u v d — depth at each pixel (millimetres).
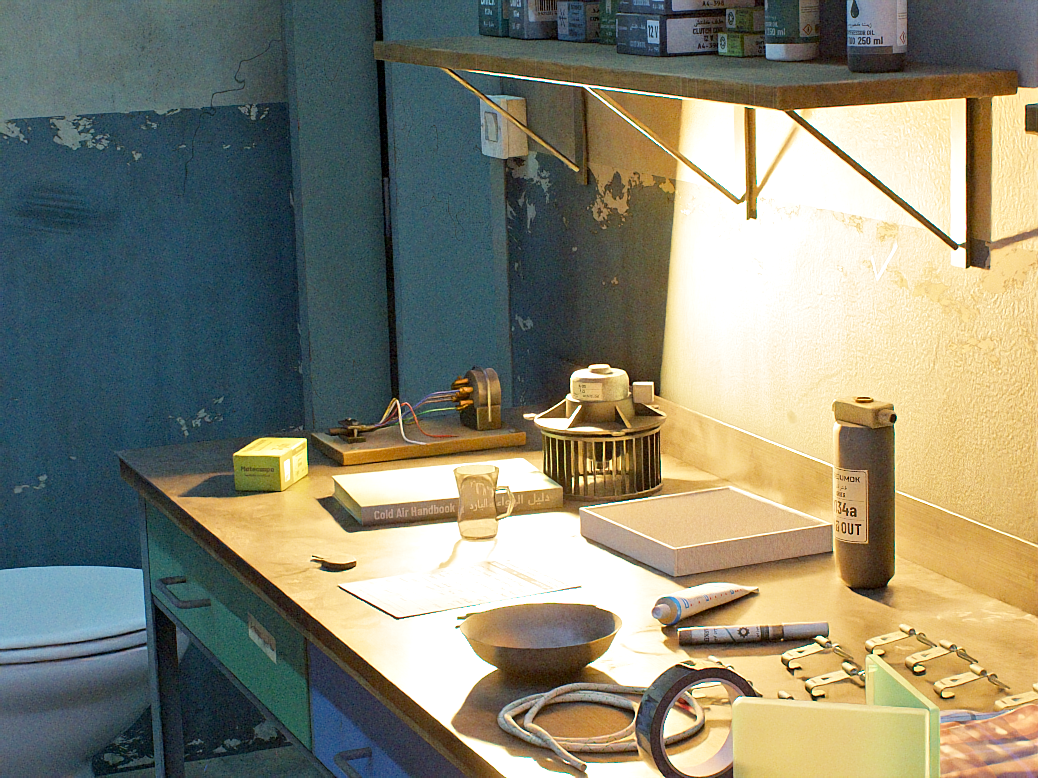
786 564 2626
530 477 2964
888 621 2405
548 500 2908
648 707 1941
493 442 3239
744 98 2332
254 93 4639
